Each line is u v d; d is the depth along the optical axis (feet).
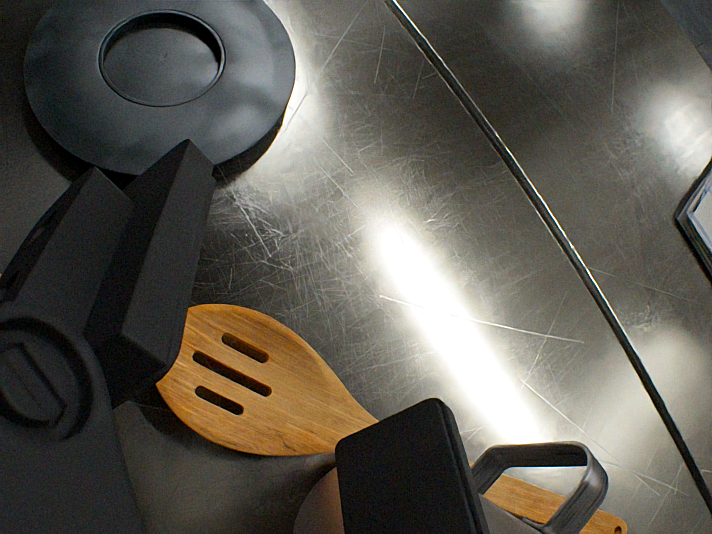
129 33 0.785
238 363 0.687
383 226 0.875
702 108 1.510
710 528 0.986
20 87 0.696
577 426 0.912
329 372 0.715
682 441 1.020
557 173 1.086
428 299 0.867
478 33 1.132
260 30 0.854
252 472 0.680
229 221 0.774
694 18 8.103
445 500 0.310
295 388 0.707
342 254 0.831
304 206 0.830
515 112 1.093
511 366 0.893
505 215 0.989
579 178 1.112
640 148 1.257
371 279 0.838
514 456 0.618
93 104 0.701
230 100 0.792
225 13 0.838
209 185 0.213
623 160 1.206
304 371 0.710
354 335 0.798
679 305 1.136
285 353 0.705
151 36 0.799
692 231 1.208
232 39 0.829
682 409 1.044
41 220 0.187
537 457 0.589
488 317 0.904
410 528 0.310
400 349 0.821
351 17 0.995
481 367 0.869
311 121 0.883
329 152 0.878
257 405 0.684
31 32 0.725
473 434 0.826
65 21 0.715
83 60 0.713
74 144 0.673
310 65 0.918
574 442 0.530
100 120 0.698
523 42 1.191
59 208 0.171
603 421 0.940
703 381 1.101
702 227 1.193
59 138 0.666
